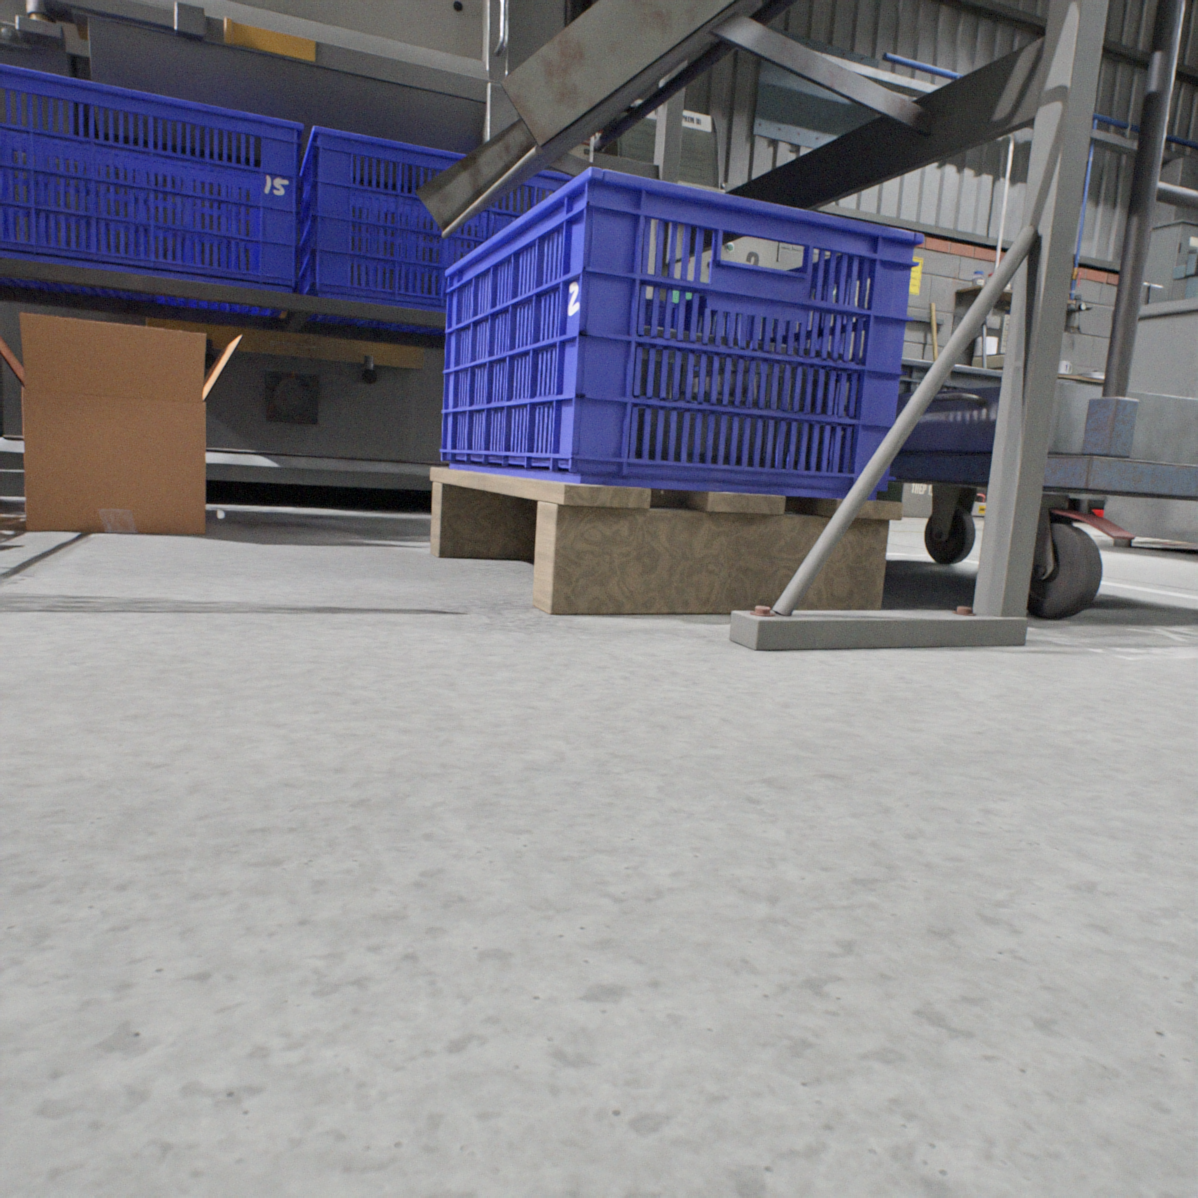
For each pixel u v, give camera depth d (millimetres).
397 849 375
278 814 403
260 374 2334
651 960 303
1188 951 333
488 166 1437
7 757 451
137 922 306
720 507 1008
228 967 283
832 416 1065
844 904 352
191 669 646
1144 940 339
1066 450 1162
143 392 1488
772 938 323
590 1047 256
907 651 898
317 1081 235
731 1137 225
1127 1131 236
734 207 966
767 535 1061
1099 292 6032
